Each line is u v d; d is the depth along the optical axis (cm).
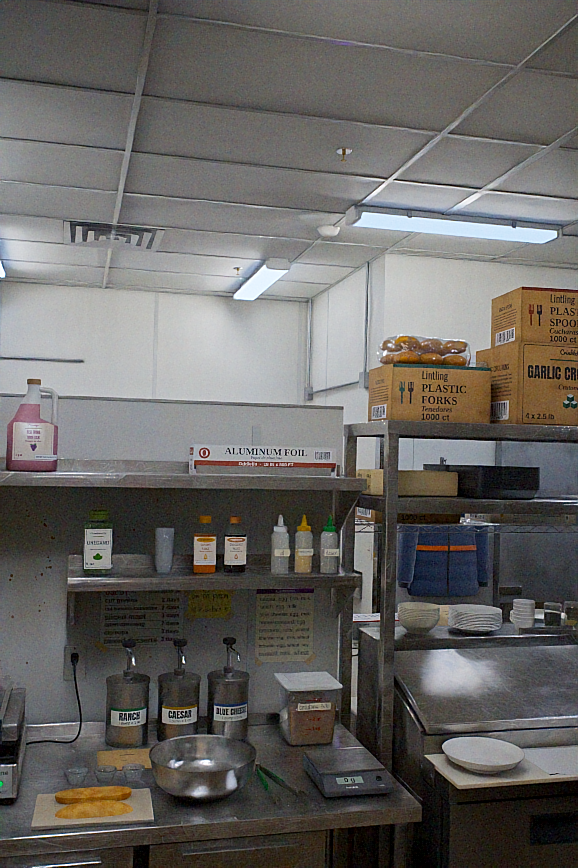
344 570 292.9
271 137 355.1
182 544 294.3
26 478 253.5
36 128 351.6
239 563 278.3
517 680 279.4
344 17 256.9
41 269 625.7
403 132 346.2
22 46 280.4
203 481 266.2
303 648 304.1
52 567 283.8
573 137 344.9
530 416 291.2
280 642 302.1
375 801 233.3
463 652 292.5
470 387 291.3
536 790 239.9
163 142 363.9
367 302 572.9
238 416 299.6
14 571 280.9
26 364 674.0
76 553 285.7
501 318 312.1
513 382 293.0
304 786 242.7
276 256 566.7
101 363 687.9
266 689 300.8
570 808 241.9
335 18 257.6
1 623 279.7
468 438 326.7
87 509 286.8
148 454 291.9
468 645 298.3
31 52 284.5
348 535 310.8
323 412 307.1
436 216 457.5
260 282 616.6
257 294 662.9
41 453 261.9
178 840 215.3
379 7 250.7
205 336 708.5
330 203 445.4
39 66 294.7
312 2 248.8
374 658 293.4
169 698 274.0
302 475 284.0
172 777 224.5
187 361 704.7
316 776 241.6
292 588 275.8
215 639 296.7
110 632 288.0
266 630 300.9
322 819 224.4
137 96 315.8
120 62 290.2
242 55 282.9
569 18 254.2
